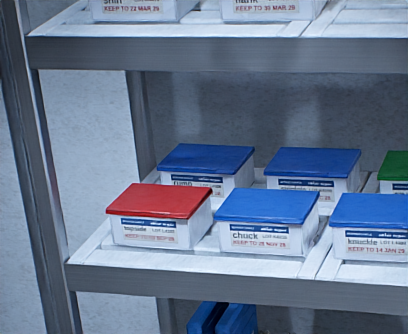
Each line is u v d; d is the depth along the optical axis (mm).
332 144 2432
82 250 2138
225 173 2218
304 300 1988
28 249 2784
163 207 2094
